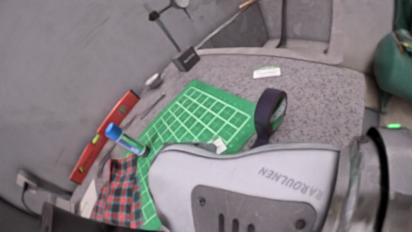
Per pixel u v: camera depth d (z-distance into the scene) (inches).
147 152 9.86
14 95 6.04
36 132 9.61
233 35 25.74
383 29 14.07
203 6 20.51
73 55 11.22
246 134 7.12
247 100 8.60
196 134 8.87
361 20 19.47
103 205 8.18
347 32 27.21
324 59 8.02
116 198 8.03
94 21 11.33
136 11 14.39
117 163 10.40
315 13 19.43
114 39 14.20
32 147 9.22
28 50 6.14
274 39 33.63
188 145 2.54
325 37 22.18
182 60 14.34
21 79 6.48
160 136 10.62
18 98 6.66
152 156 9.71
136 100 17.84
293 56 9.89
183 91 12.94
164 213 2.22
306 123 5.81
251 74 9.88
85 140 15.49
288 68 8.40
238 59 11.97
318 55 8.54
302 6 20.31
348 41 29.31
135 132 13.40
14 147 6.65
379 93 24.45
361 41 24.67
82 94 13.72
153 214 6.70
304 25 24.00
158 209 2.36
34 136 9.40
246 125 7.45
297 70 7.90
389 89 15.80
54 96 10.88
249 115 7.73
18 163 7.14
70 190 14.49
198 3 19.67
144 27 16.18
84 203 11.15
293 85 7.43
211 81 11.84
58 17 7.61
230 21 23.93
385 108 20.30
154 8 15.77
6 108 5.18
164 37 18.75
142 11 14.91
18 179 6.27
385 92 20.43
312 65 7.45
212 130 8.42
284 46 29.66
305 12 21.04
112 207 7.49
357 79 5.06
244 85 9.54
